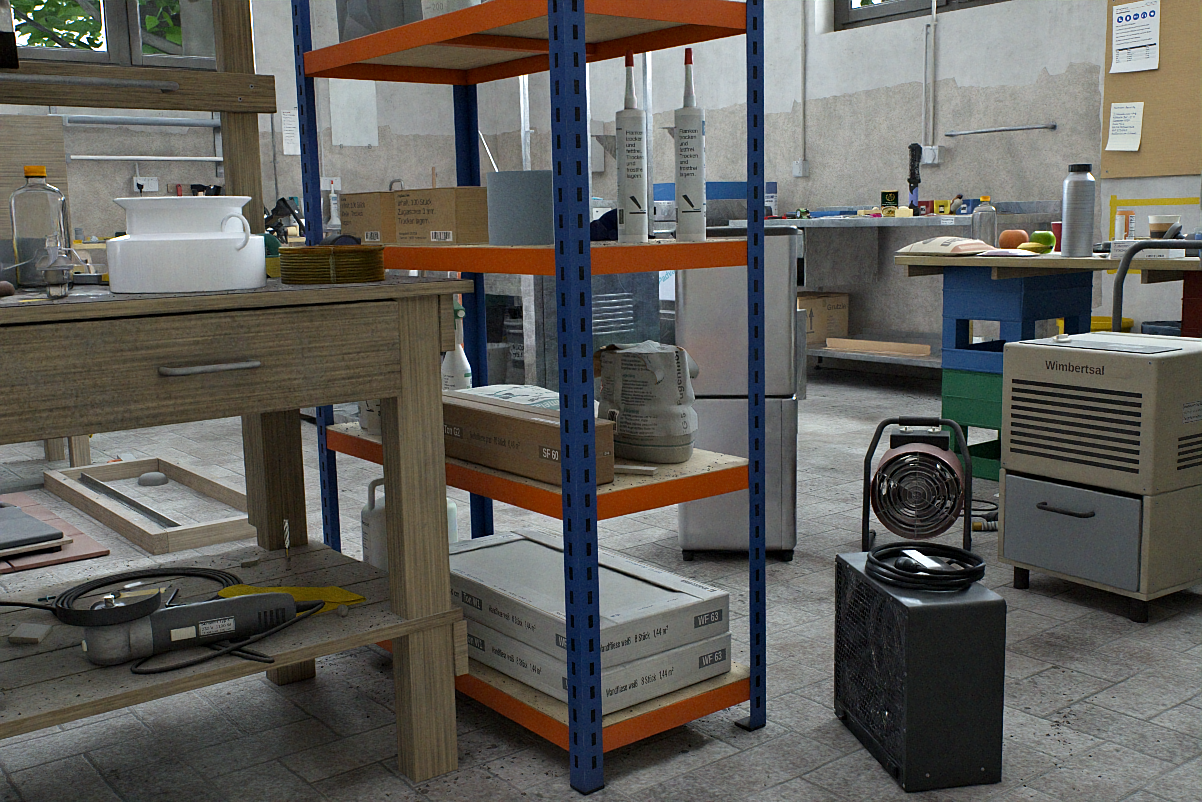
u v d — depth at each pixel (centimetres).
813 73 680.6
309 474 436.9
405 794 191.9
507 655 212.1
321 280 184.3
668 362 204.2
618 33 217.7
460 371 256.7
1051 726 211.3
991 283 392.0
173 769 202.9
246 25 229.1
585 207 178.0
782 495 310.1
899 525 320.9
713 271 303.1
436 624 194.2
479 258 197.1
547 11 175.4
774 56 702.1
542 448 192.8
